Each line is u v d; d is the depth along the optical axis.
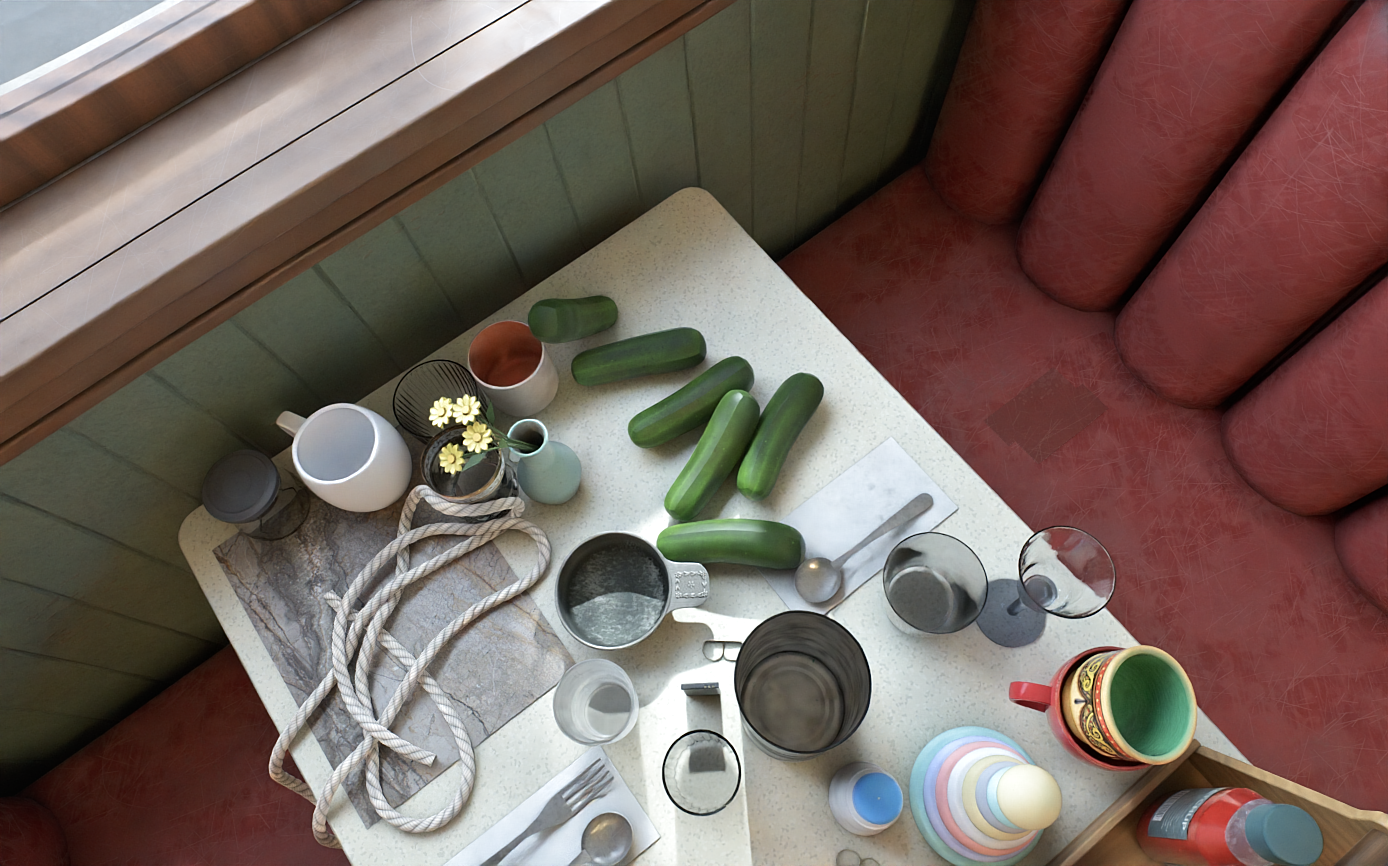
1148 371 1.219
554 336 0.879
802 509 0.912
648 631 0.864
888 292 1.331
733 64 1.028
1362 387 0.971
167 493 0.972
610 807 0.819
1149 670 0.745
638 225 1.054
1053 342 1.286
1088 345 1.282
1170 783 0.794
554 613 0.889
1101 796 0.801
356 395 1.052
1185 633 1.128
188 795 1.123
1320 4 0.821
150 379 0.836
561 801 0.821
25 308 0.698
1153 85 0.981
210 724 1.158
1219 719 1.088
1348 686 1.093
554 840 0.812
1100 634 0.853
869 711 0.839
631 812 0.817
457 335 1.085
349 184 0.749
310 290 0.880
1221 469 1.204
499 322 0.925
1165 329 1.159
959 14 1.260
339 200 0.805
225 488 0.865
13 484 0.824
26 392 0.699
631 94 0.957
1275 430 1.104
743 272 1.022
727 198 1.239
